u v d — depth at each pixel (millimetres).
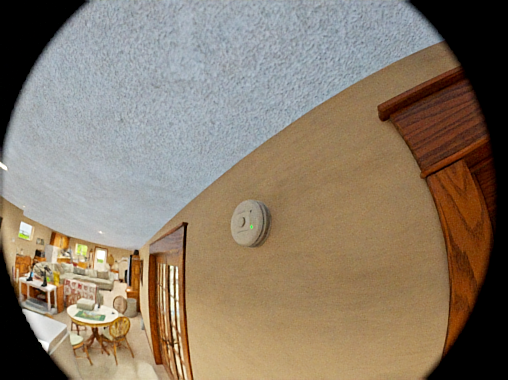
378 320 132
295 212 325
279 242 337
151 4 85
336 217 251
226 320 395
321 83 271
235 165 572
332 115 295
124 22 93
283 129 416
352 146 248
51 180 435
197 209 762
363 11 85
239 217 404
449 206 83
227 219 523
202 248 621
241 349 313
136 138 387
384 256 165
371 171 212
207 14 134
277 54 218
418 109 123
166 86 261
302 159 342
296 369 188
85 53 100
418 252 121
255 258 380
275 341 255
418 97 117
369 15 87
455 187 75
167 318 1201
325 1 96
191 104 321
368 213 205
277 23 156
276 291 303
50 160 308
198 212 742
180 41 174
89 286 2173
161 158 499
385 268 158
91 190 639
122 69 184
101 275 4495
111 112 272
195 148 475
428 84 86
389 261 156
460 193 67
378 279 161
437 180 103
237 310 374
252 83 284
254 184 457
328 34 159
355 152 242
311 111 347
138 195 762
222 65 239
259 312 317
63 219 1348
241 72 258
